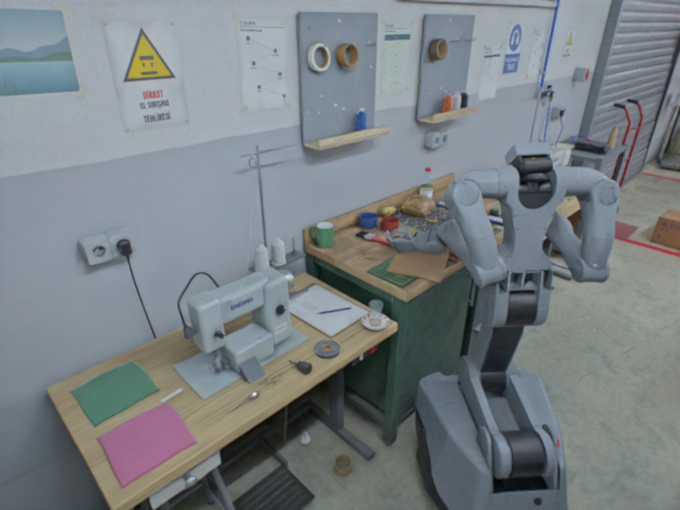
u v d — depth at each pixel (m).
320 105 1.806
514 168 1.449
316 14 1.649
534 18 2.819
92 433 1.243
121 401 1.344
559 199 1.454
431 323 1.966
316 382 1.455
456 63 2.353
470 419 1.775
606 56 3.708
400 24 2.009
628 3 3.767
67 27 1.165
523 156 1.450
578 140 3.750
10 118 1.146
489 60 2.617
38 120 1.189
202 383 1.407
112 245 1.383
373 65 1.938
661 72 5.154
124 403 1.337
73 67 1.203
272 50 1.604
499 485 1.661
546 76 3.211
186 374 1.442
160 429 1.254
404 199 2.452
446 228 1.709
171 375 1.447
